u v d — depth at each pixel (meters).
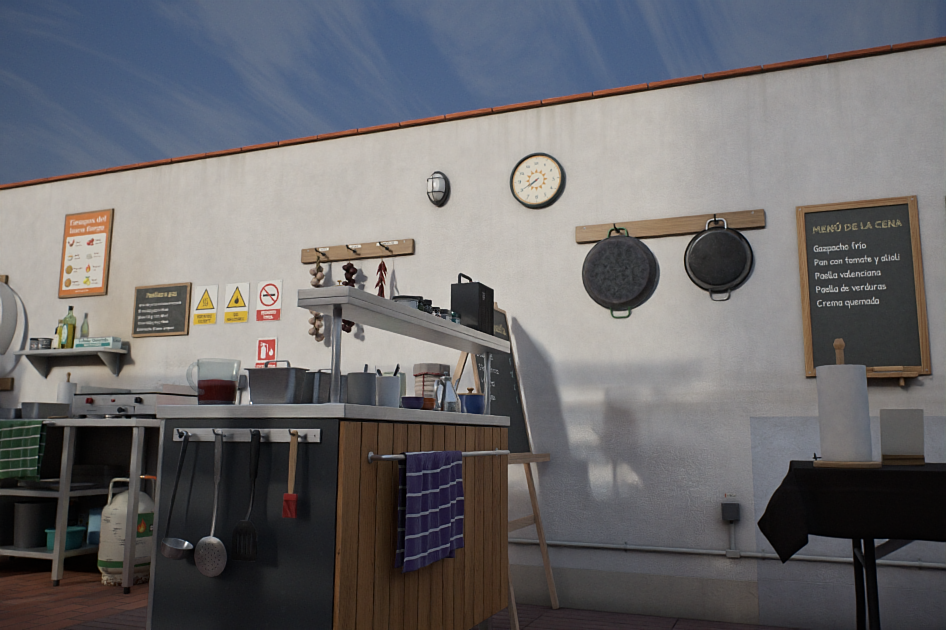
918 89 3.573
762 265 3.712
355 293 2.081
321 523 1.983
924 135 3.536
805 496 1.807
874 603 1.880
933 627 3.245
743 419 3.641
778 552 1.819
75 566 4.882
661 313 3.855
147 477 4.444
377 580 2.123
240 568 2.053
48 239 5.526
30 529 4.479
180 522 2.146
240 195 4.945
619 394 3.872
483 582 2.847
